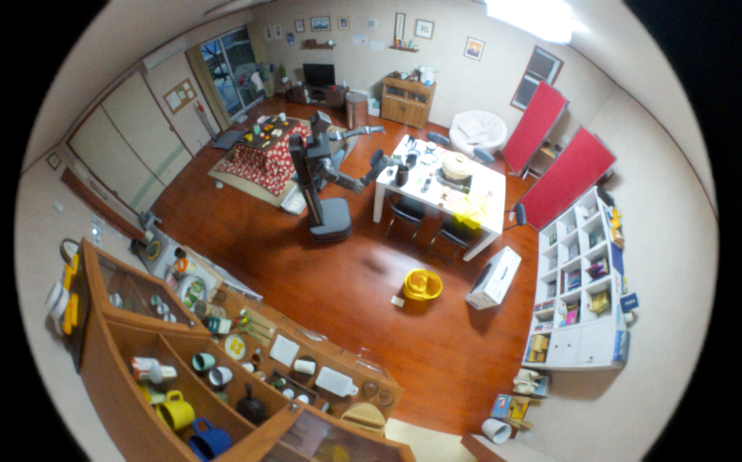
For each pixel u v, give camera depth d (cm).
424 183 167.8
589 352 85.9
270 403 54.2
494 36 152.6
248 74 288.7
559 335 131.7
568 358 106.0
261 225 236.8
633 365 43.0
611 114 106.8
